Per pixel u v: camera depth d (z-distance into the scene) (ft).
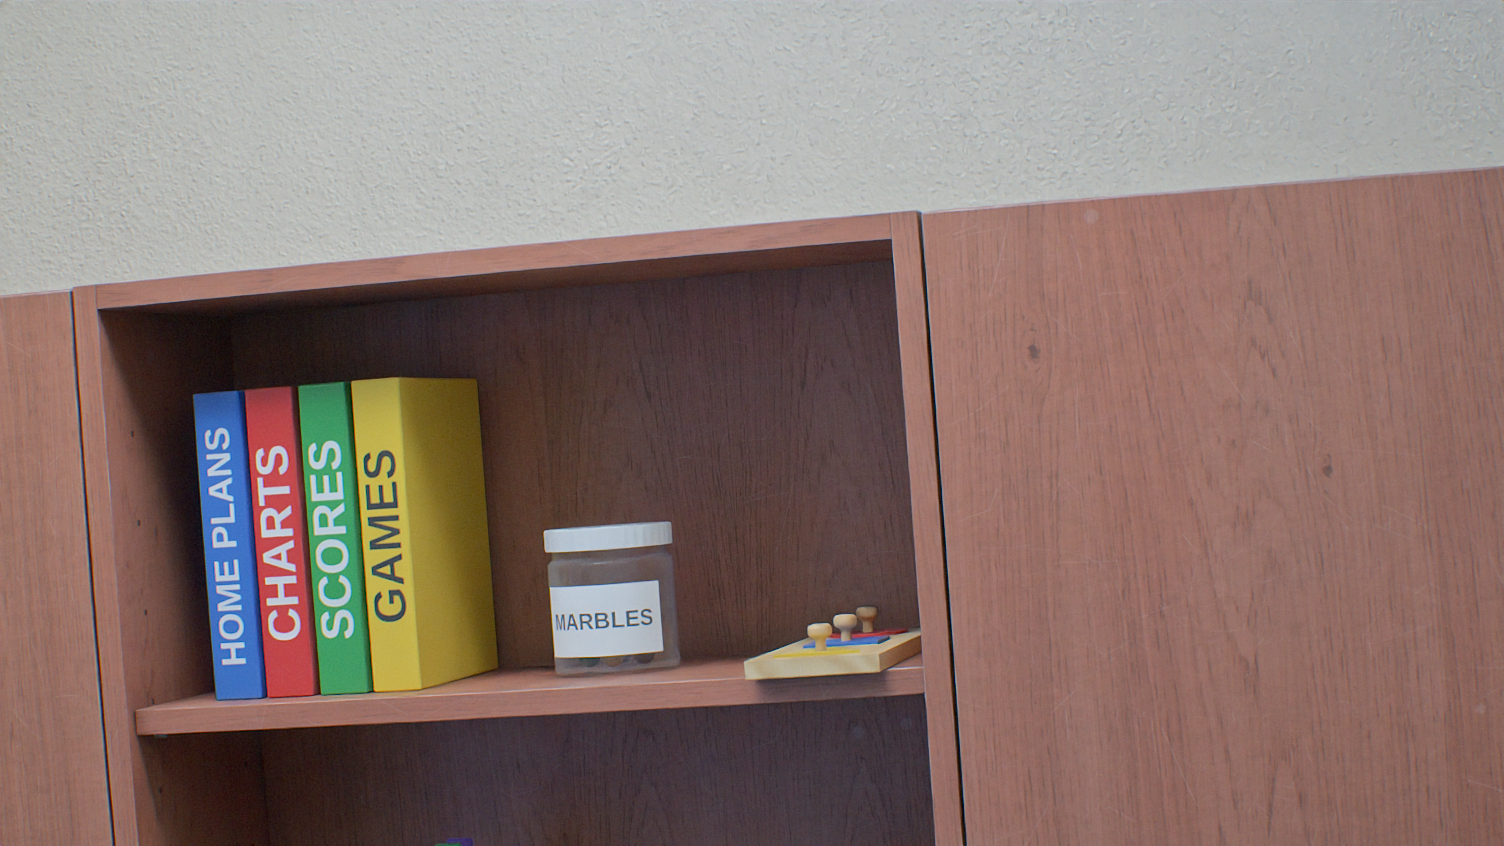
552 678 7.856
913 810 8.203
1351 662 7.108
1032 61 8.225
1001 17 8.240
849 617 7.713
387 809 8.480
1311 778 7.128
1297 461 7.127
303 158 8.614
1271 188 7.131
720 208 8.391
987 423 7.264
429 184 8.545
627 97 8.436
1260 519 7.145
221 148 8.660
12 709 7.741
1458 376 7.053
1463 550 7.056
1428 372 7.067
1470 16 8.002
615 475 8.346
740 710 8.289
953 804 7.289
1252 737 7.154
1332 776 7.119
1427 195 7.062
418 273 7.521
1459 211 7.048
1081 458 7.223
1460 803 7.062
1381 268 7.085
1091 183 8.200
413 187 8.554
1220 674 7.166
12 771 7.743
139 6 8.704
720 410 8.290
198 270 8.677
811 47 8.338
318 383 8.502
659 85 8.419
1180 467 7.179
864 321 8.213
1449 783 7.067
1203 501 7.170
